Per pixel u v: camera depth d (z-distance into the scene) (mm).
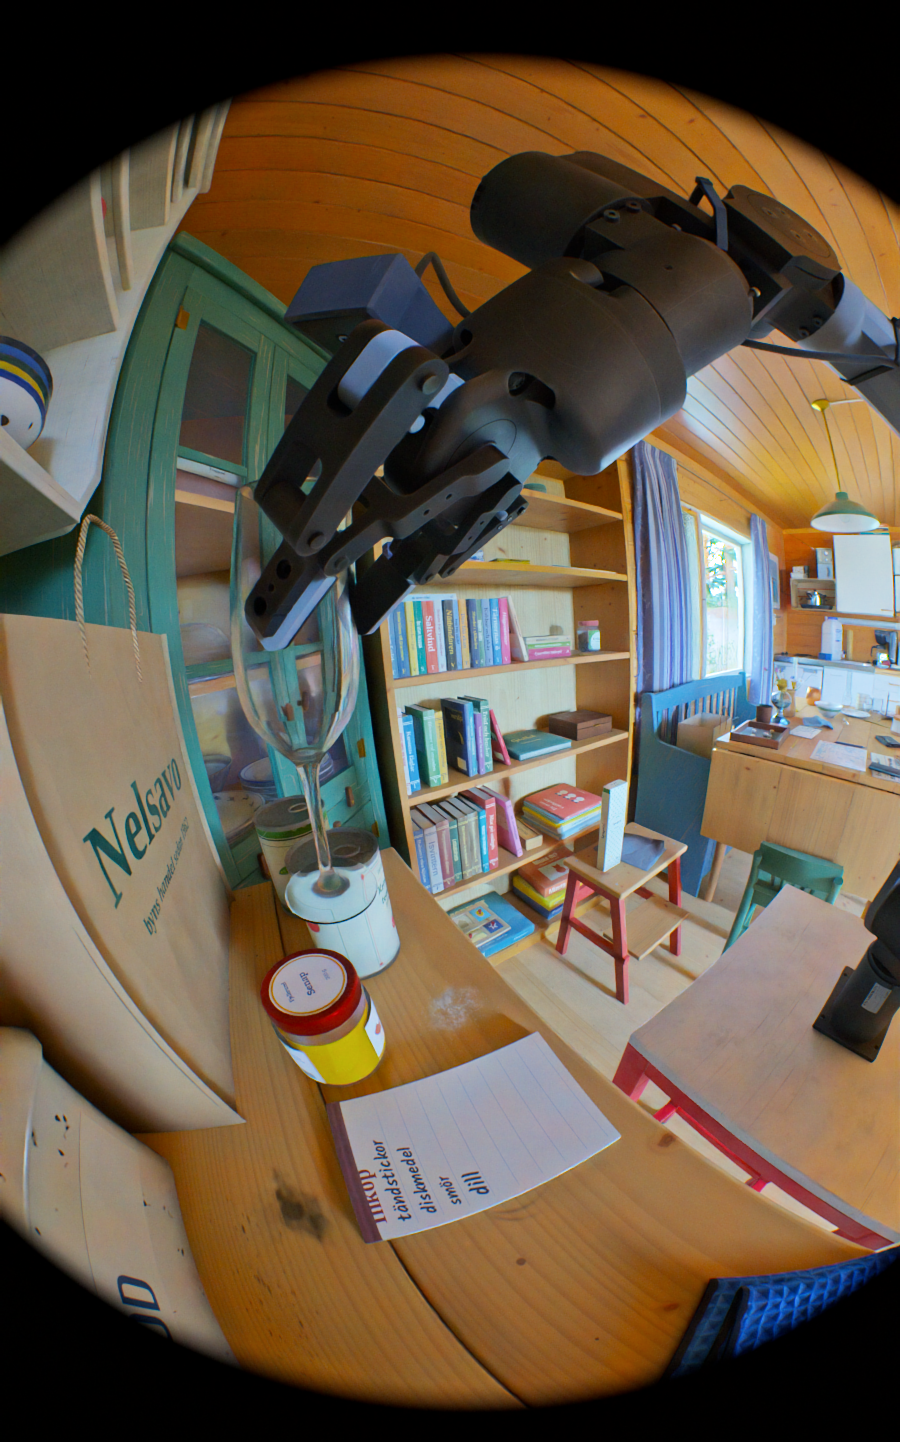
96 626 150
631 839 1155
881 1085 102
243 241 287
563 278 58
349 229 350
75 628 125
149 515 319
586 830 1308
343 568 107
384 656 816
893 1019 150
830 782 839
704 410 1178
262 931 321
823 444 1111
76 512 186
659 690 1680
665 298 59
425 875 1012
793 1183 79
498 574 1012
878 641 2143
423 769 1001
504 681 1331
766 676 2570
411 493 106
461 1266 63
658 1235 63
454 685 1232
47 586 239
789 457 1381
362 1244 72
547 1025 221
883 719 1221
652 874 1009
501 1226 86
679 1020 259
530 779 1483
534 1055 193
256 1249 52
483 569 911
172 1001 139
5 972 64
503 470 106
